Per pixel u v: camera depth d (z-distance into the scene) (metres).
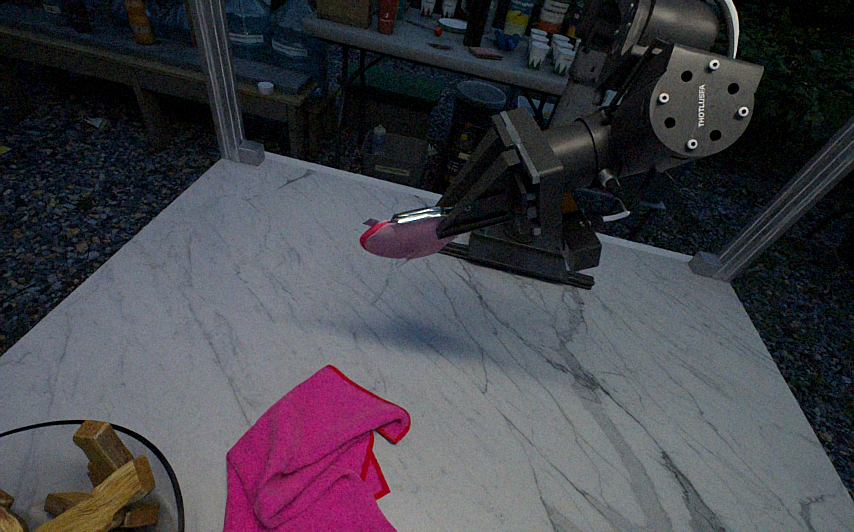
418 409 0.514
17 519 0.309
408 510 0.431
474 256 0.707
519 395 0.555
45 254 1.426
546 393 0.565
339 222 0.749
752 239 0.751
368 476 0.446
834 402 1.585
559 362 0.607
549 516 0.452
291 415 0.448
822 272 2.267
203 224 0.682
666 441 0.544
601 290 0.742
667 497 0.490
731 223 2.468
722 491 0.508
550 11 1.713
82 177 1.758
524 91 1.803
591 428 0.538
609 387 0.591
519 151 0.312
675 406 0.588
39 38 1.695
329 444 0.438
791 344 1.793
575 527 0.448
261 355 0.529
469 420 0.516
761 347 0.709
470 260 0.734
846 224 2.683
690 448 0.543
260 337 0.548
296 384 0.509
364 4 1.477
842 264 2.367
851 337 1.893
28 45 1.704
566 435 0.525
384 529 0.405
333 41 1.564
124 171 1.826
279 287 0.615
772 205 0.724
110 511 0.317
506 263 0.709
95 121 2.009
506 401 0.545
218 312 0.564
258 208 0.736
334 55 3.340
